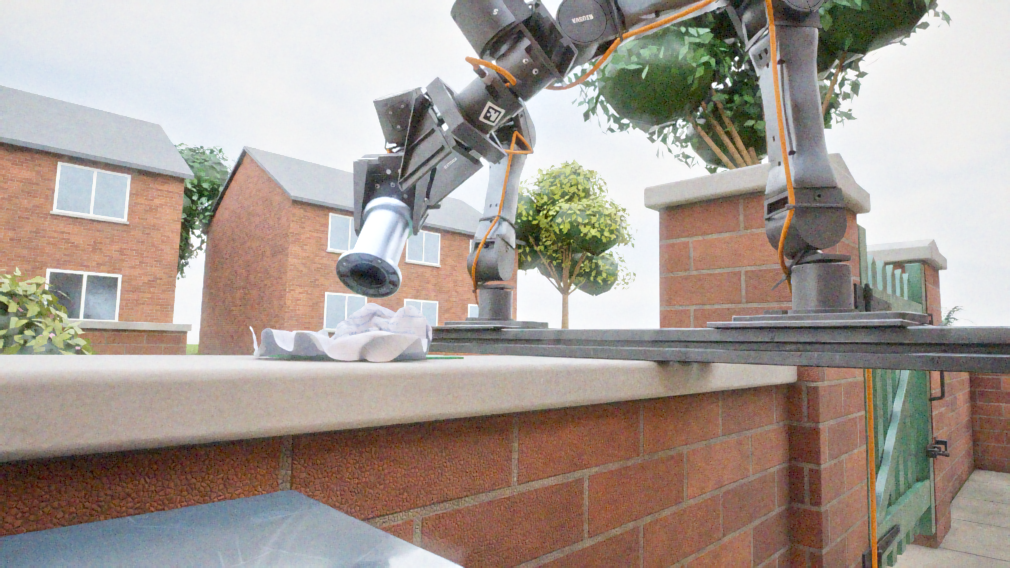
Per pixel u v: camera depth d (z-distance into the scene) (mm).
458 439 490
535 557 550
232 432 340
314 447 397
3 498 278
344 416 393
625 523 662
